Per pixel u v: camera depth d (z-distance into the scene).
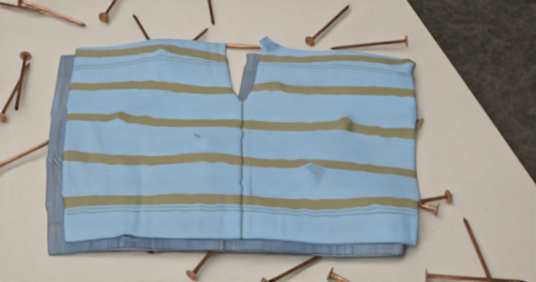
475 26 0.884
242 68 0.810
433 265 0.683
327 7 0.875
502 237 0.707
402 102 0.778
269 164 0.728
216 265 0.674
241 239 0.676
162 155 0.729
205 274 0.668
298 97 0.778
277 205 0.698
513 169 0.757
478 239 0.703
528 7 0.907
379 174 0.728
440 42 0.867
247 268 0.674
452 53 0.858
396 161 0.743
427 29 0.878
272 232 0.679
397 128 0.764
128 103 0.764
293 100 0.776
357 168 0.730
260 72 0.797
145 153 0.730
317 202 0.702
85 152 0.726
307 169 0.718
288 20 0.857
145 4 0.866
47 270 0.668
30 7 0.858
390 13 0.878
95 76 0.789
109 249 0.671
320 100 0.777
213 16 0.850
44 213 0.701
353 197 0.704
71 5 0.861
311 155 0.736
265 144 0.743
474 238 0.697
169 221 0.683
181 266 0.672
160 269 0.669
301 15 0.863
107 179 0.711
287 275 0.666
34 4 0.848
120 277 0.664
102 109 0.758
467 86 0.830
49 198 0.703
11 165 0.732
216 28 0.844
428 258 0.687
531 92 0.829
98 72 0.792
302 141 0.747
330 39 0.843
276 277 0.662
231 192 0.702
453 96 0.809
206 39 0.833
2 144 0.746
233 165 0.722
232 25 0.848
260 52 0.825
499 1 0.911
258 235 0.677
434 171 0.746
